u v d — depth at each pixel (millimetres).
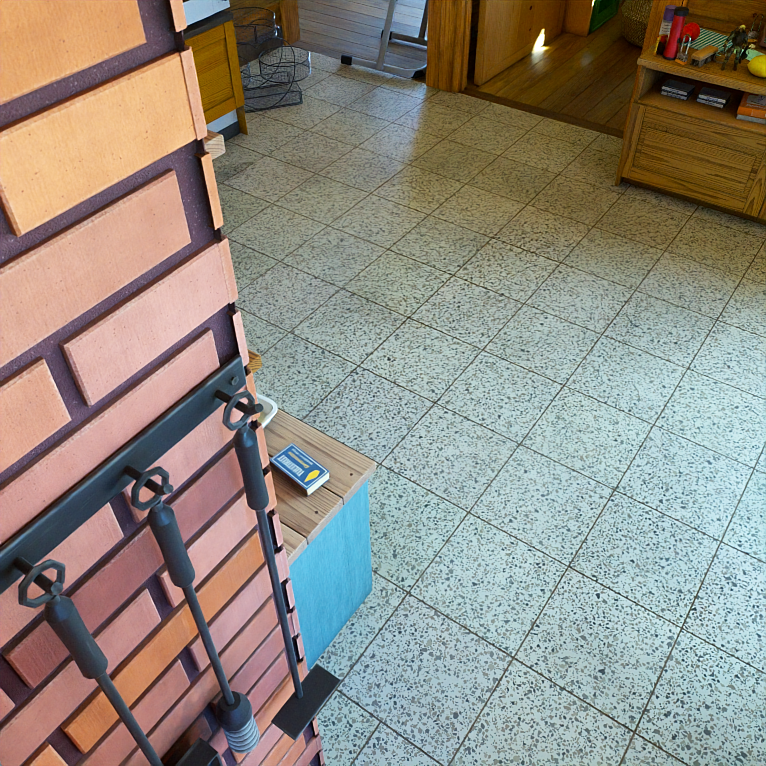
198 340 625
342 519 1583
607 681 1760
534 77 4122
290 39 4471
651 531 2049
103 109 460
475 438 2291
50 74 423
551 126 3716
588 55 4325
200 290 599
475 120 3770
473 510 2104
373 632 1852
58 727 691
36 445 524
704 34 3062
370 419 2351
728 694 1735
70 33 423
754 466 2206
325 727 1693
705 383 2447
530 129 3699
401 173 3411
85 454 567
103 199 496
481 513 2097
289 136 3672
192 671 861
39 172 441
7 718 626
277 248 3007
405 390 2439
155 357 587
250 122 3781
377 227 3105
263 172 3430
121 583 669
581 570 1967
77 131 451
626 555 1997
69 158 454
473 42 4046
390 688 1753
